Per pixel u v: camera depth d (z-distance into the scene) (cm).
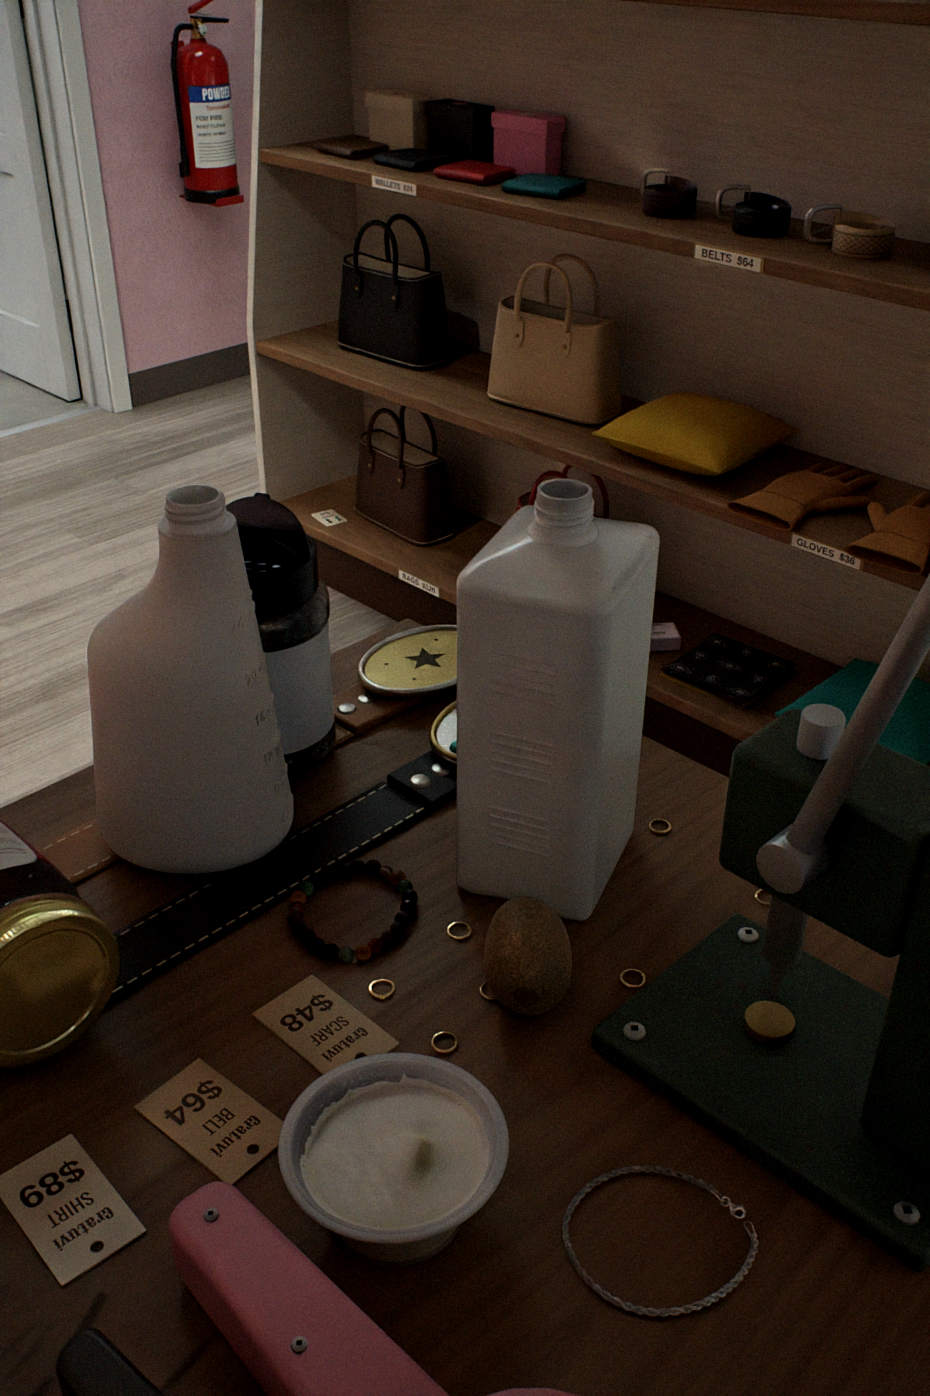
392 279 246.7
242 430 369.2
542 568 57.2
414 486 264.4
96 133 345.0
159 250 371.2
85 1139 53.9
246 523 70.8
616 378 227.8
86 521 317.7
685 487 206.2
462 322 264.5
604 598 55.7
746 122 204.5
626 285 232.5
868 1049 56.6
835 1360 46.1
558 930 58.5
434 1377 45.5
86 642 268.5
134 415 378.8
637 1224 50.6
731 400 226.0
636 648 61.9
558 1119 54.9
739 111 204.6
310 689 72.4
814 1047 56.7
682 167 215.5
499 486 275.0
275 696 71.3
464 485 282.6
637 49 213.1
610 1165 52.9
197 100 345.9
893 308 199.1
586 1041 58.5
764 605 237.8
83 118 339.6
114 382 375.5
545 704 58.6
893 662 41.2
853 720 43.3
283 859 68.7
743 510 198.1
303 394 282.6
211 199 358.9
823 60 192.2
